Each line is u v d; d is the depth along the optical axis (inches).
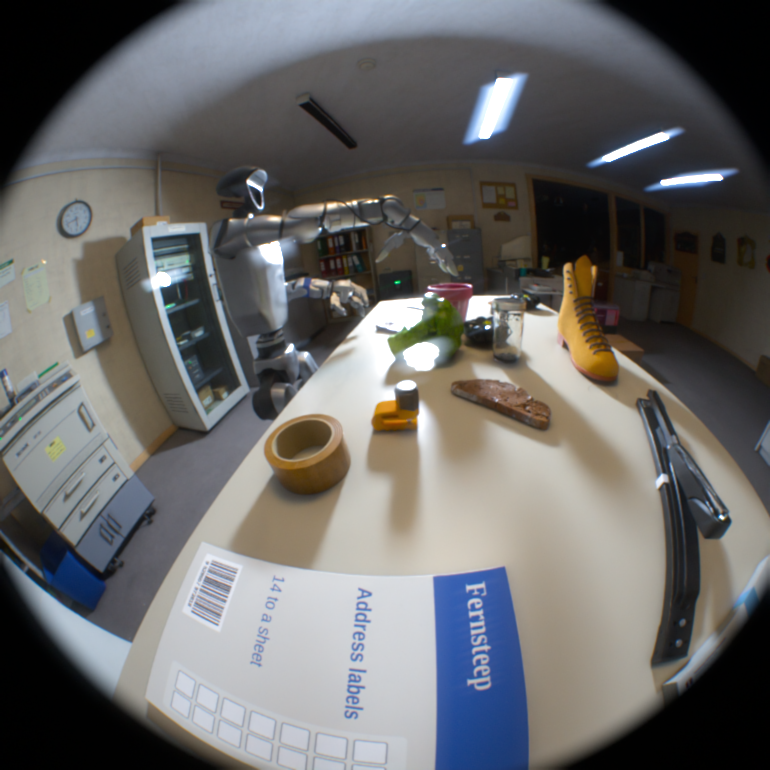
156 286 41.85
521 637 3.79
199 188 63.07
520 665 2.76
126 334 46.28
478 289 130.13
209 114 32.21
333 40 18.39
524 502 8.45
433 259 126.14
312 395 18.63
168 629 2.89
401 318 36.57
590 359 15.31
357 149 93.19
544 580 5.33
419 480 10.53
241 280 19.40
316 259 157.57
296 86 35.05
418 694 2.55
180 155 45.25
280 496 10.15
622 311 124.22
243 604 4.94
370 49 23.83
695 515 3.11
